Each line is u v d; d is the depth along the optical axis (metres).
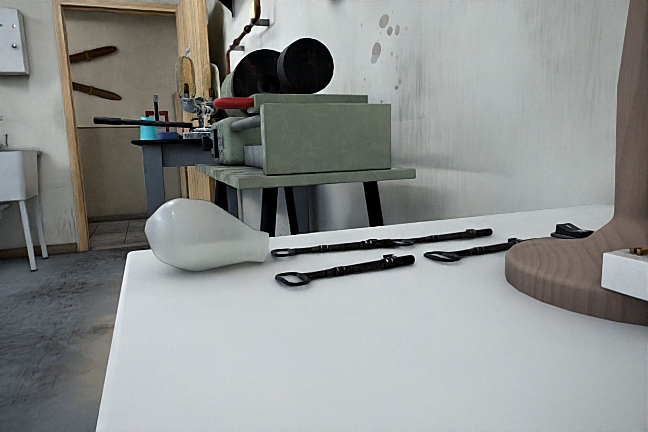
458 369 0.187
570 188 0.692
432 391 0.171
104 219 5.525
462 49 0.896
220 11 3.380
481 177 0.875
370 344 0.212
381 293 0.283
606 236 0.278
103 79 5.333
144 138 2.124
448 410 0.158
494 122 0.830
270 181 0.779
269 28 2.178
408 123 1.101
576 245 0.292
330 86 1.535
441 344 0.210
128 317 0.255
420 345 0.209
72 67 5.207
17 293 2.826
